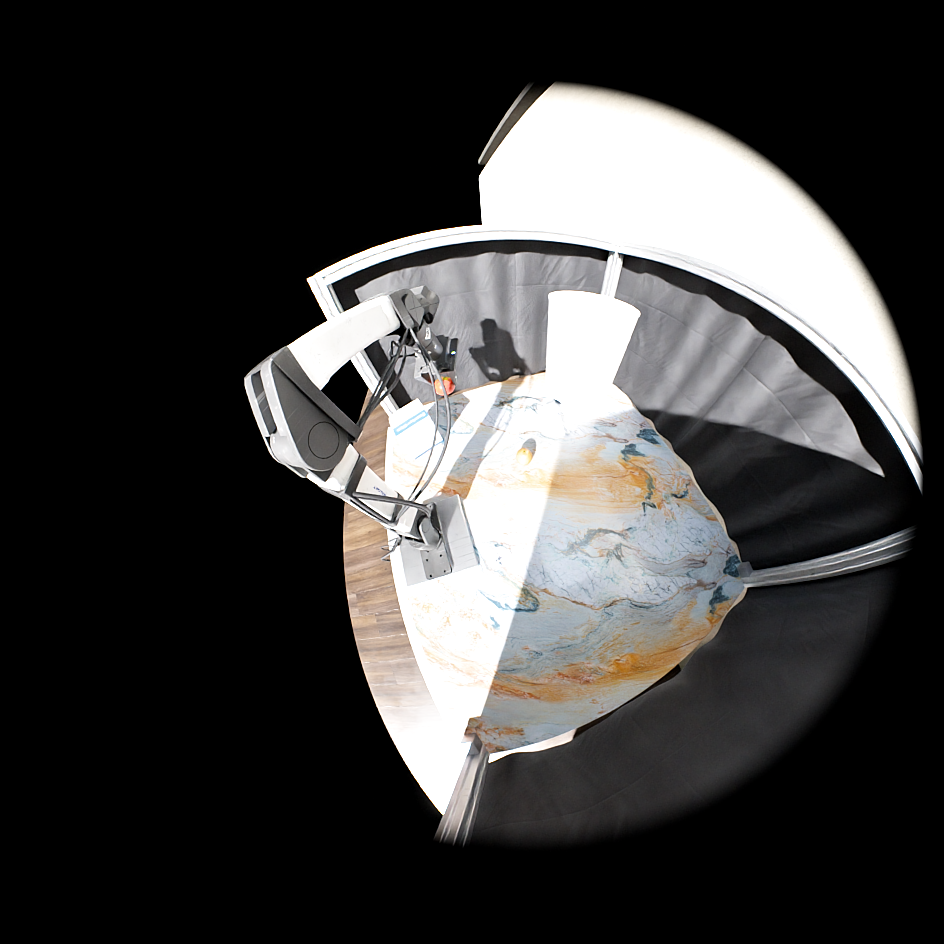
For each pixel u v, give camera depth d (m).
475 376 0.711
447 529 0.451
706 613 0.333
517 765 0.130
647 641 0.318
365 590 0.965
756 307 0.187
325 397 0.116
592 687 0.268
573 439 0.619
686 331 0.386
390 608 0.934
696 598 0.360
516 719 0.224
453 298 0.433
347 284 0.249
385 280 0.296
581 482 0.540
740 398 0.327
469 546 0.433
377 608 0.916
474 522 0.473
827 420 0.131
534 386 0.760
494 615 0.360
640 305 0.479
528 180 0.448
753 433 0.323
